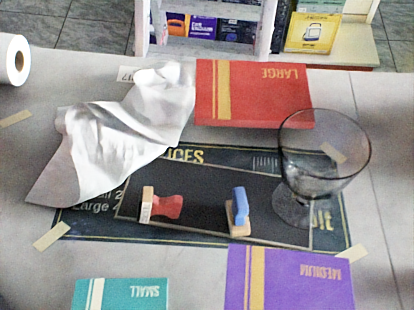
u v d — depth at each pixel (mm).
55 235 691
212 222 713
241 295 588
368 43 2352
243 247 628
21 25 2446
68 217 711
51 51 942
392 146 835
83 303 582
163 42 1914
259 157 803
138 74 871
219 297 646
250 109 784
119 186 750
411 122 874
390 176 793
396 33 2577
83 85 889
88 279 601
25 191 736
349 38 2371
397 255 702
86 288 594
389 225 733
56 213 714
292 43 2237
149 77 899
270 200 744
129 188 743
